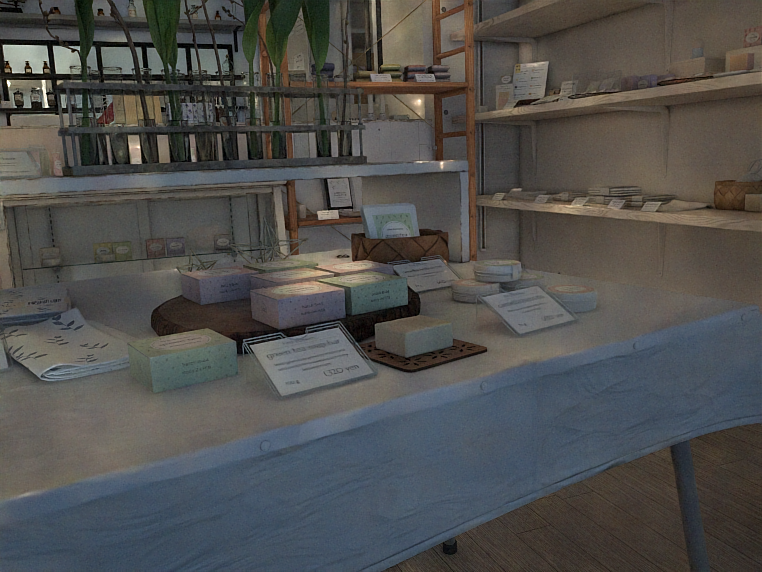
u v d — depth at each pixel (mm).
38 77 6096
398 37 3805
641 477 1995
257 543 546
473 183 3221
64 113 6319
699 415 860
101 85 1097
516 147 3804
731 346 883
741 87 2049
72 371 691
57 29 6182
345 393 620
